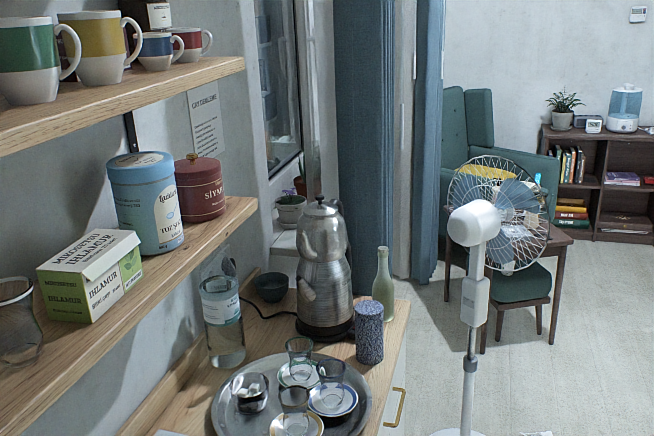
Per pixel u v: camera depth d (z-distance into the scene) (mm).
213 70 935
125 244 793
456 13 3825
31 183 840
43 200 865
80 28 738
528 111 3938
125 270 802
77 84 801
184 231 1005
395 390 1424
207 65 943
